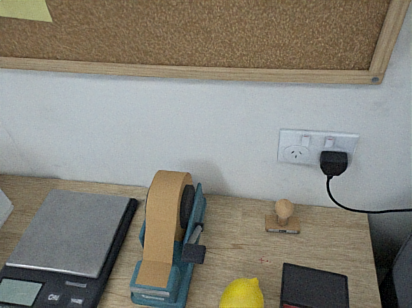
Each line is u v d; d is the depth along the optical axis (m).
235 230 0.704
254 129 0.616
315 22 0.454
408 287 0.613
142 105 0.625
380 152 0.602
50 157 0.787
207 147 0.671
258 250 0.673
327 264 0.647
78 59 0.565
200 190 0.676
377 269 0.839
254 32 0.477
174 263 0.639
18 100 0.676
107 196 0.745
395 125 0.558
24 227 0.756
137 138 0.690
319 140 0.595
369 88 0.520
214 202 0.752
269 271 0.646
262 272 0.646
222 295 0.577
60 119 0.692
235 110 0.593
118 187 0.801
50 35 0.543
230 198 0.755
